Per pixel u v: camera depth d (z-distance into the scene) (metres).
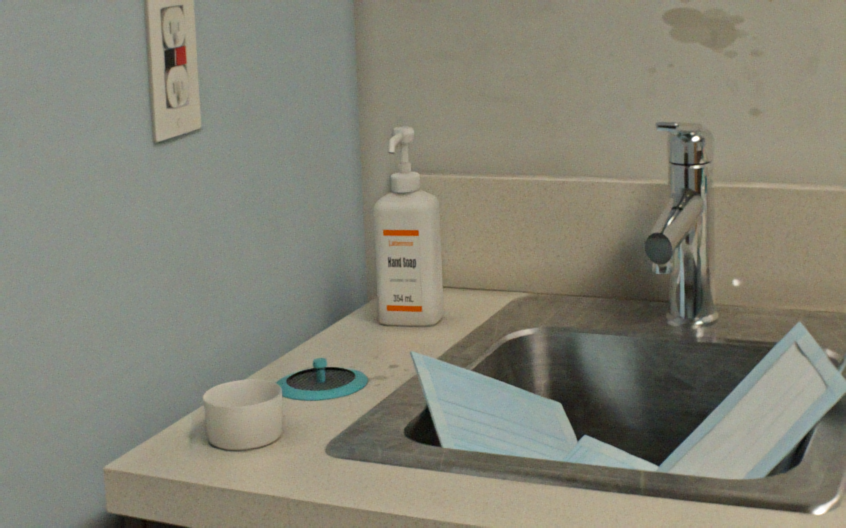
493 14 1.444
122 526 1.163
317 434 1.102
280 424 1.098
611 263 1.412
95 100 1.112
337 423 1.123
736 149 1.358
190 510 1.026
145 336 1.186
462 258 1.484
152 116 1.181
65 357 1.088
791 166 1.337
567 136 1.432
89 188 1.109
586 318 1.348
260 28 1.339
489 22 1.447
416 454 1.042
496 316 1.367
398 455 1.038
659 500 0.940
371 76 1.518
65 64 1.075
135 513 1.051
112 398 1.146
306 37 1.421
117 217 1.145
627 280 1.408
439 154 1.499
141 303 1.180
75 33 1.084
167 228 1.211
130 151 1.158
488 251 1.469
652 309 1.362
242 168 1.320
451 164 1.495
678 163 1.315
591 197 1.409
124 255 1.155
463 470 1.008
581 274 1.429
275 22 1.364
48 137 1.060
